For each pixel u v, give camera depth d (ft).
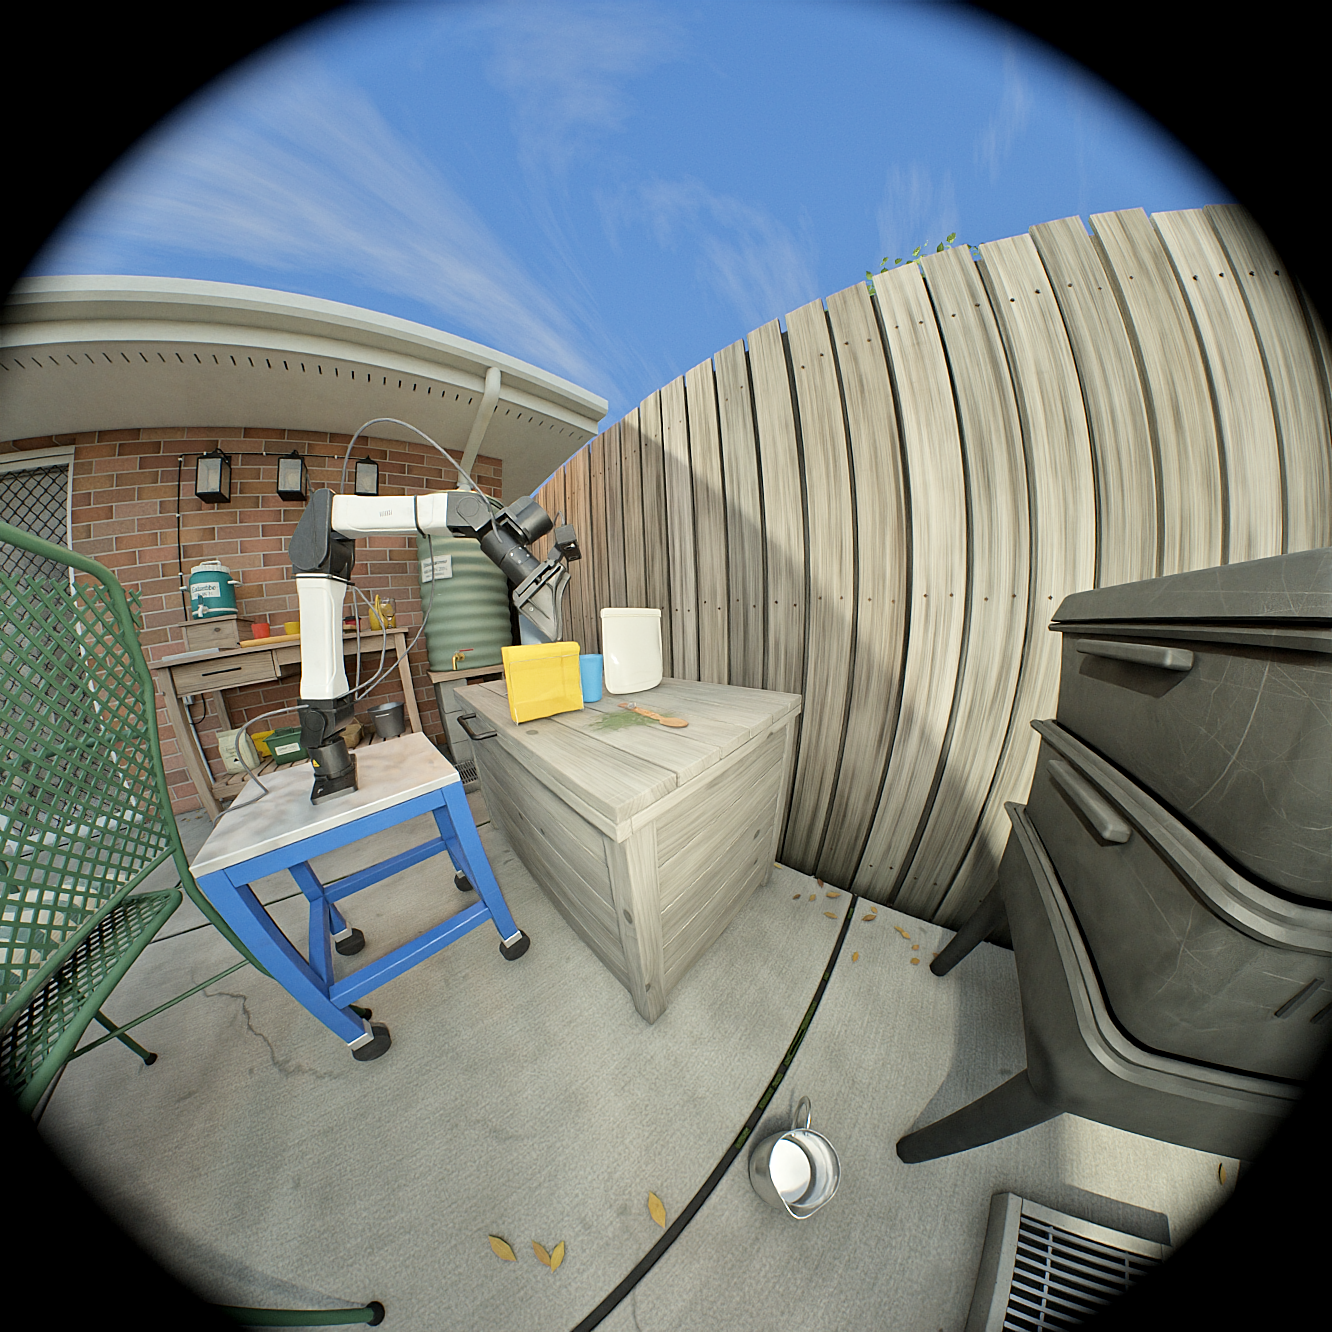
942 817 1.614
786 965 1.583
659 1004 1.283
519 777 1.719
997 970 1.069
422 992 1.288
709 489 2.433
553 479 4.252
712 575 2.639
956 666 1.459
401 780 1.229
